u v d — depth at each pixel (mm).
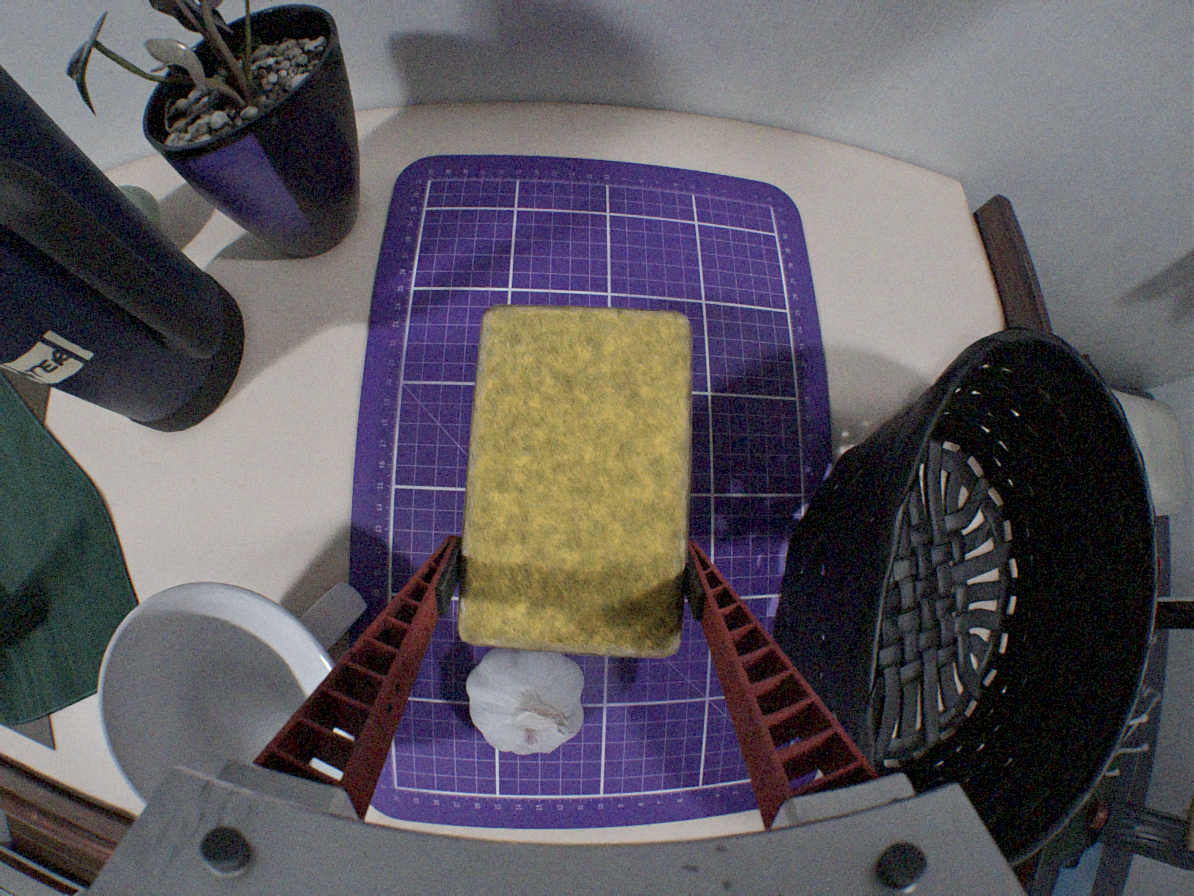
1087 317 513
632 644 146
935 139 282
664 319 162
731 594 134
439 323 257
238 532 234
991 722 219
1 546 208
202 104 151
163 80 121
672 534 151
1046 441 217
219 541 232
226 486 238
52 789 179
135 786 119
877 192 304
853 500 185
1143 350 587
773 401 263
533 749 194
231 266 260
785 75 257
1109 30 129
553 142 288
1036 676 213
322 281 261
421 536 238
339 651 228
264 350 252
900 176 311
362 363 255
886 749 232
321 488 242
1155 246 304
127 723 136
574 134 290
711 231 279
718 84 273
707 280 273
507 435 159
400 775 215
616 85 281
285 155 167
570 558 152
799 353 270
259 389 248
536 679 193
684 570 152
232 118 155
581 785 221
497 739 192
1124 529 179
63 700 198
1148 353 596
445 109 288
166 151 138
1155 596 152
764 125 307
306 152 174
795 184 297
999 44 178
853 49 223
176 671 179
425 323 257
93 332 140
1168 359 605
